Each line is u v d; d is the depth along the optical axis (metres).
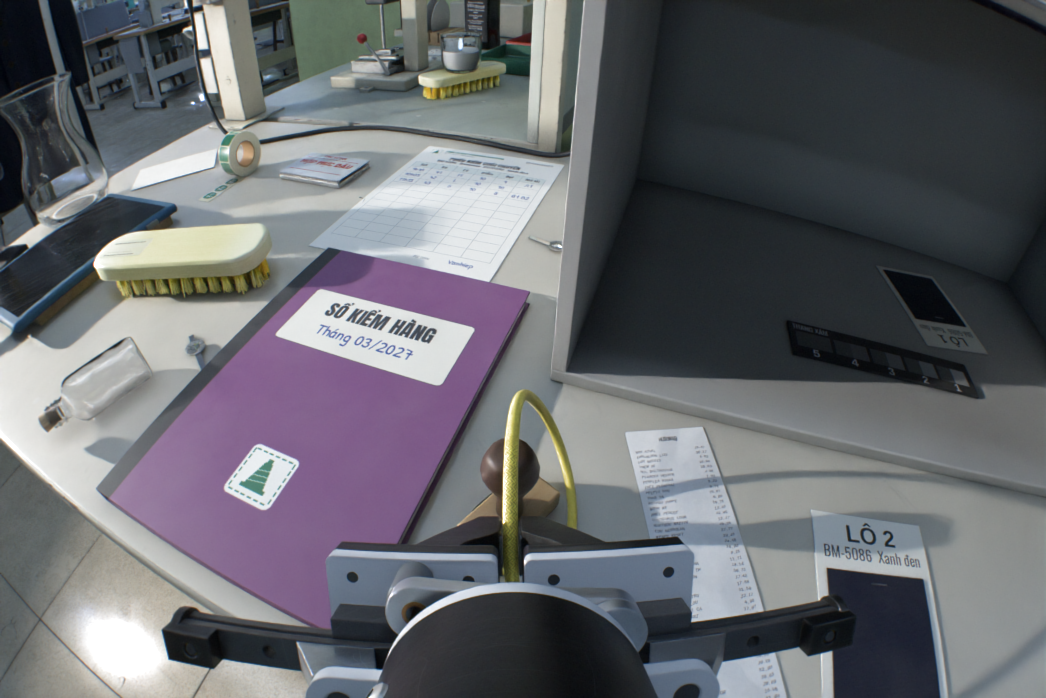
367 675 0.087
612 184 0.383
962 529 0.284
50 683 0.668
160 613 0.860
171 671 0.774
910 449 0.324
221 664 0.810
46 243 0.455
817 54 0.467
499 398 0.363
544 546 0.123
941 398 0.366
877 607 0.246
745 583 0.264
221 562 0.237
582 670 0.065
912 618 0.238
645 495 0.308
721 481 0.317
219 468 0.282
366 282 0.434
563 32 0.620
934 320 0.447
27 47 1.182
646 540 0.125
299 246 0.500
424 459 0.303
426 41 0.976
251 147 0.628
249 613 0.231
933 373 0.385
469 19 1.258
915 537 0.281
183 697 0.741
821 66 0.474
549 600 0.086
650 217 0.556
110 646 0.775
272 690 0.793
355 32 2.094
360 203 0.573
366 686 0.085
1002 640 0.219
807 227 0.576
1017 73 0.384
